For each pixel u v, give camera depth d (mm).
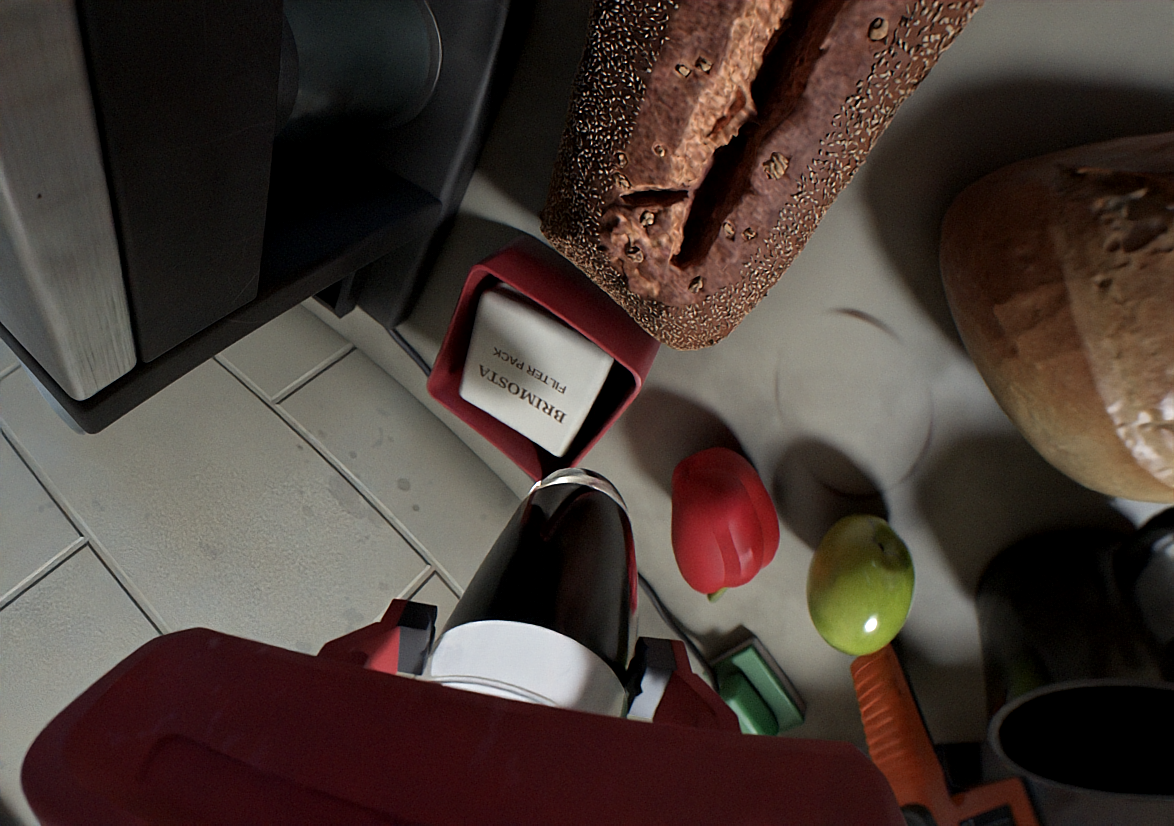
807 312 71
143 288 146
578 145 106
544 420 236
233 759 90
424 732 82
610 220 114
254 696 104
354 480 389
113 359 166
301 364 433
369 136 225
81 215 108
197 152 111
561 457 264
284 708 99
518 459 269
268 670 111
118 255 129
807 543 119
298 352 439
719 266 81
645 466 234
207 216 135
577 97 89
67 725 98
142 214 120
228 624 356
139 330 164
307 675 107
